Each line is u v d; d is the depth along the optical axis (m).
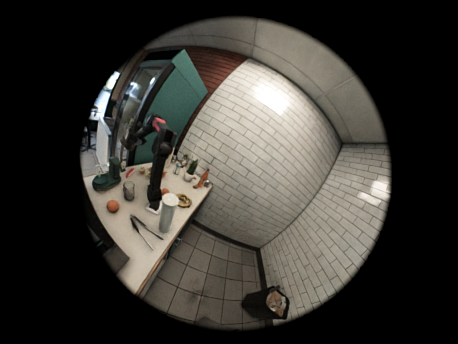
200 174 1.073
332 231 0.534
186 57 0.256
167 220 0.274
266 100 0.814
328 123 0.789
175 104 0.551
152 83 0.253
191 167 0.784
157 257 0.184
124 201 0.236
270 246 1.246
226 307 0.316
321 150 0.910
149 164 0.599
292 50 0.277
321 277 0.280
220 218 1.231
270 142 0.944
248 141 0.956
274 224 1.234
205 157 1.019
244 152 0.988
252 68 0.681
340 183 0.717
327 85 0.384
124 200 0.239
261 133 0.924
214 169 1.050
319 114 0.777
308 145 0.914
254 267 1.030
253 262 1.129
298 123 0.855
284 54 0.371
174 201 0.278
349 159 0.654
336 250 0.357
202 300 0.325
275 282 0.618
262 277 0.827
